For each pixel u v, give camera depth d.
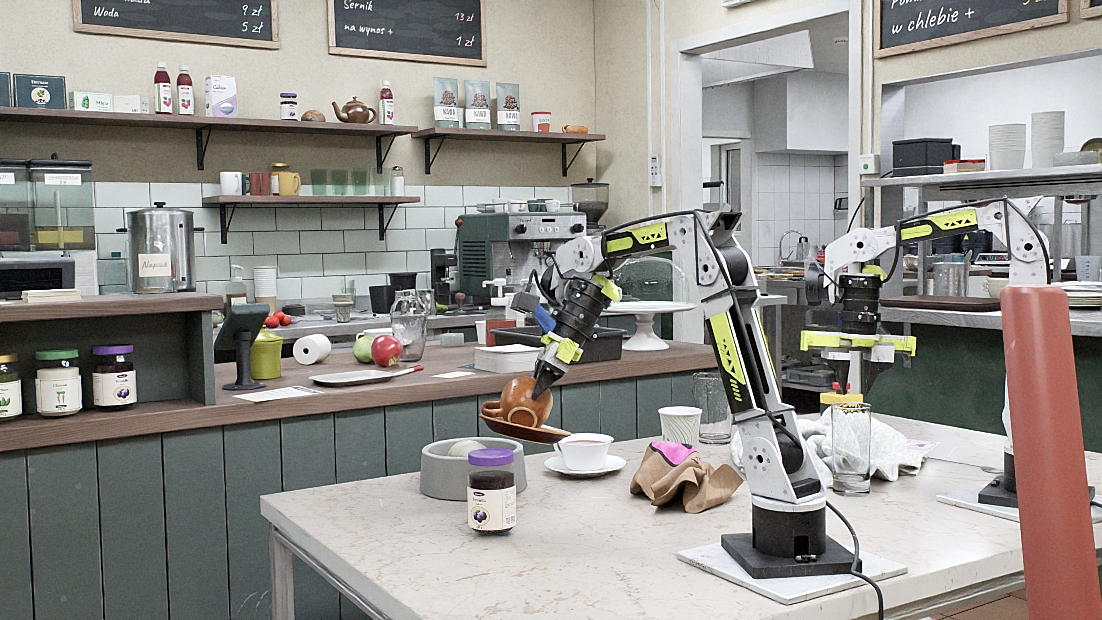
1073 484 0.414
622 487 1.782
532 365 2.358
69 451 1.834
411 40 4.659
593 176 5.261
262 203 4.256
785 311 7.720
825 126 9.206
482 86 4.743
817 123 9.148
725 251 1.386
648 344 2.703
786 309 7.711
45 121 3.826
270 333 2.307
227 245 4.262
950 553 1.398
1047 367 0.416
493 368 2.339
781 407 1.376
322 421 2.087
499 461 1.489
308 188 4.439
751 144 9.257
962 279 3.766
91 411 1.916
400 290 4.437
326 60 4.459
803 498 1.316
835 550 1.337
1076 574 0.414
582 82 5.195
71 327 1.928
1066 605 0.414
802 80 9.019
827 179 9.831
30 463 1.801
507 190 4.981
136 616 1.912
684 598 1.243
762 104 9.175
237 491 2.002
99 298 1.917
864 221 3.737
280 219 4.378
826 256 1.711
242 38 4.248
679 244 1.419
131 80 4.036
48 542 1.823
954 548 1.419
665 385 2.576
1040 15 3.242
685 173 4.730
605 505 1.667
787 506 1.304
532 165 5.058
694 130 4.746
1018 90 8.280
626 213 5.080
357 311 4.554
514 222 4.408
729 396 1.371
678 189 4.725
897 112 3.818
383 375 2.273
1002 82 8.391
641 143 4.951
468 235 4.683
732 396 1.367
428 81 4.729
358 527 1.571
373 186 4.601
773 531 1.314
